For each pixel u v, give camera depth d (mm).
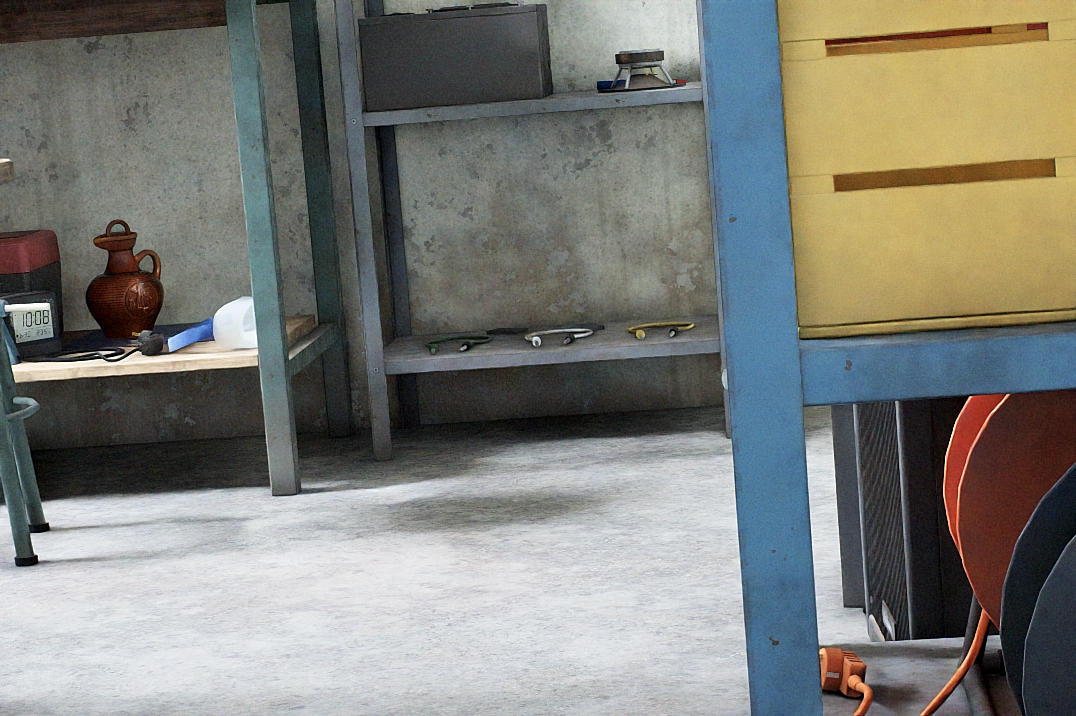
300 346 4029
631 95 3973
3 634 3060
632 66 4077
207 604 3134
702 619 2854
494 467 3940
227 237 4409
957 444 2007
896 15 1200
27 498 3691
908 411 2235
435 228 4377
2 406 3460
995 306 1216
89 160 4410
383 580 3191
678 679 2607
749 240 1186
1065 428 1868
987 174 1488
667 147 4324
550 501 3625
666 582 3053
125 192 4413
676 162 4326
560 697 2574
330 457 4158
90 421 4476
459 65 4056
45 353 4035
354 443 4281
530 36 4040
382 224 4383
